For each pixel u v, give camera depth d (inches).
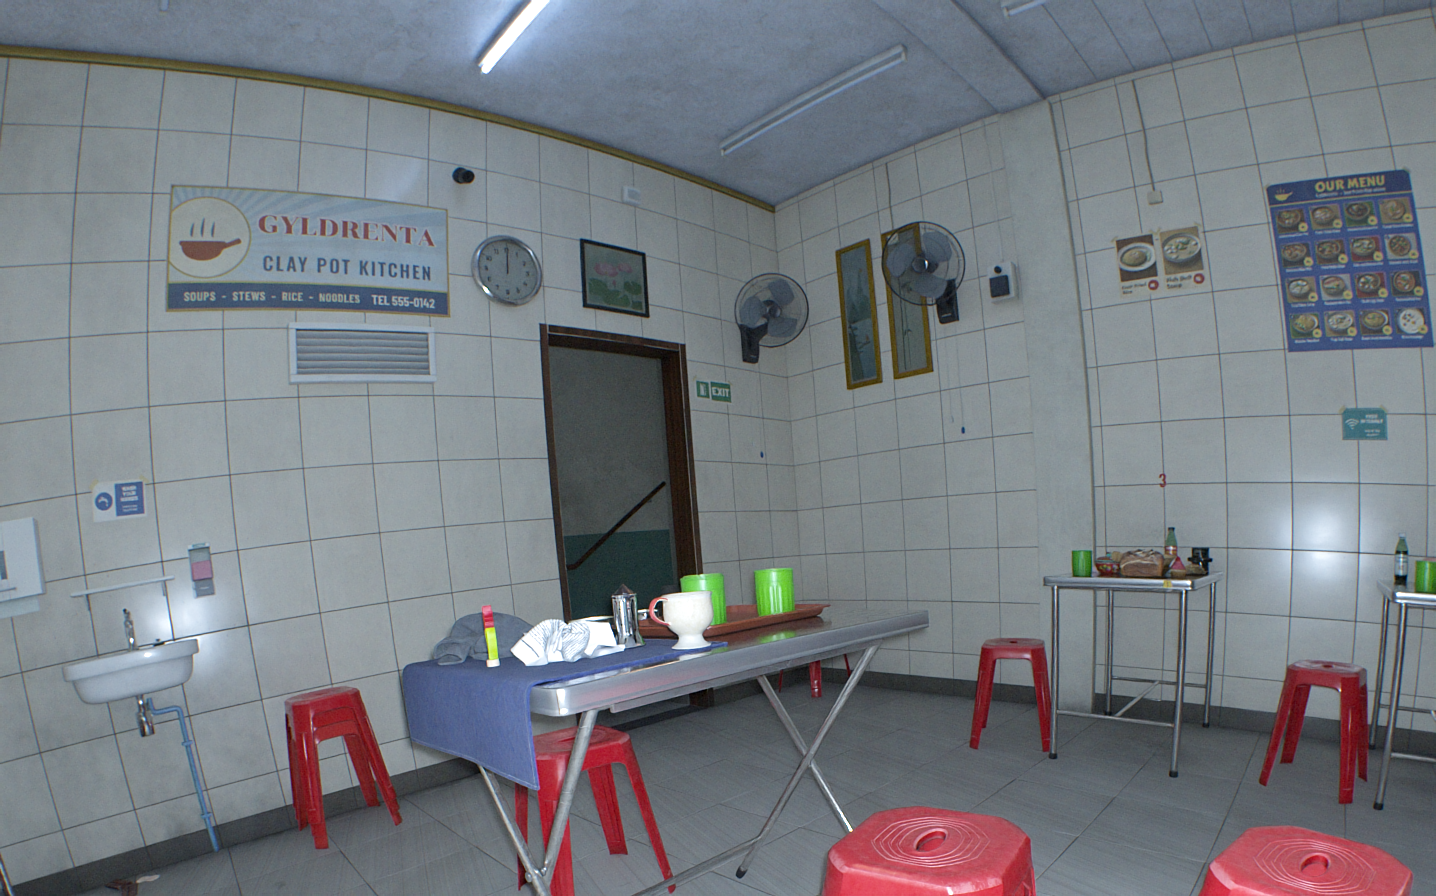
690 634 41.42
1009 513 137.68
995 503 139.32
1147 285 104.43
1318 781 85.41
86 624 73.05
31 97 47.66
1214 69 80.24
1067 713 104.42
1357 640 95.34
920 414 145.93
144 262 68.04
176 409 77.39
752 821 92.98
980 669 115.55
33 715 68.46
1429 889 53.35
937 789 99.12
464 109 96.45
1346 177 73.38
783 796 68.20
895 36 87.96
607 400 191.64
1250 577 106.77
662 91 102.44
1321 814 74.82
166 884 78.24
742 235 150.91
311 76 75.70
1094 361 116.23
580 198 118.83
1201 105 84.75
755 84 102.54
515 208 109.73
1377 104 64.65
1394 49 58.63
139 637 79.16
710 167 133.96
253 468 87.88
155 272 69.67
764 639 44.37
